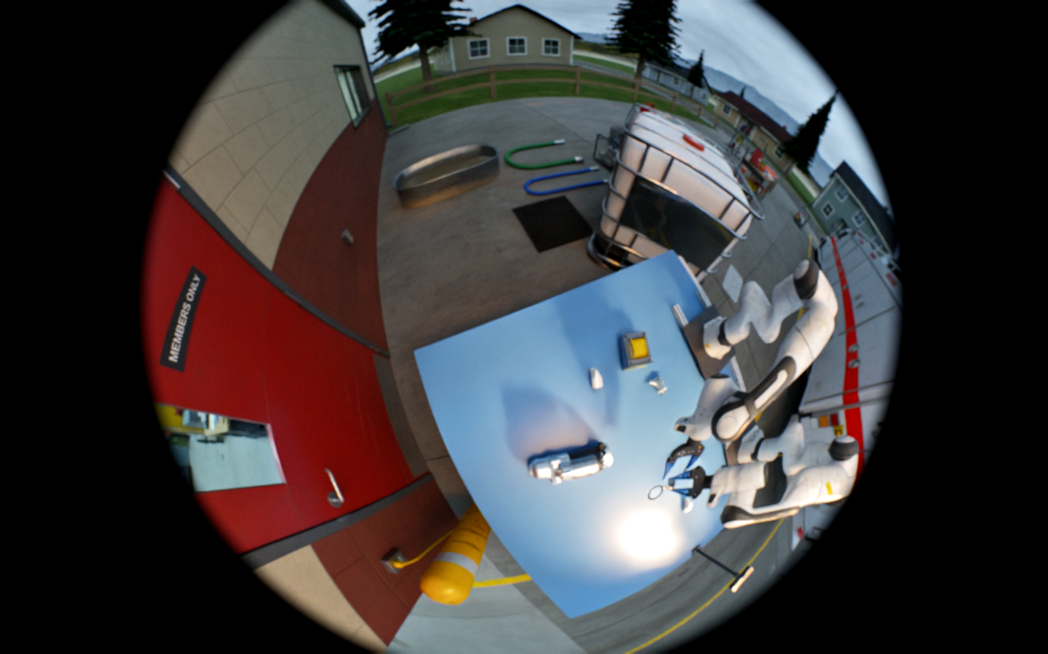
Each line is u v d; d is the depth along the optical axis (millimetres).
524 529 525
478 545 518
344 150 1362
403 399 1451
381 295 1812
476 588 622
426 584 192
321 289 916
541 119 3336
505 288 1818
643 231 1351
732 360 734
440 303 1772
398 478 840
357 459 643
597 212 2175
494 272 1880
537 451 678
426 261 1944
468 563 363
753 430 536
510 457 669
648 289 931
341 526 263
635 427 694
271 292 487
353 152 1606
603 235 1618
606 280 950
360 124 1786
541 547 474
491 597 557
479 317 1721
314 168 858
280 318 524
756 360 1431
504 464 657
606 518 525
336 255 1169
